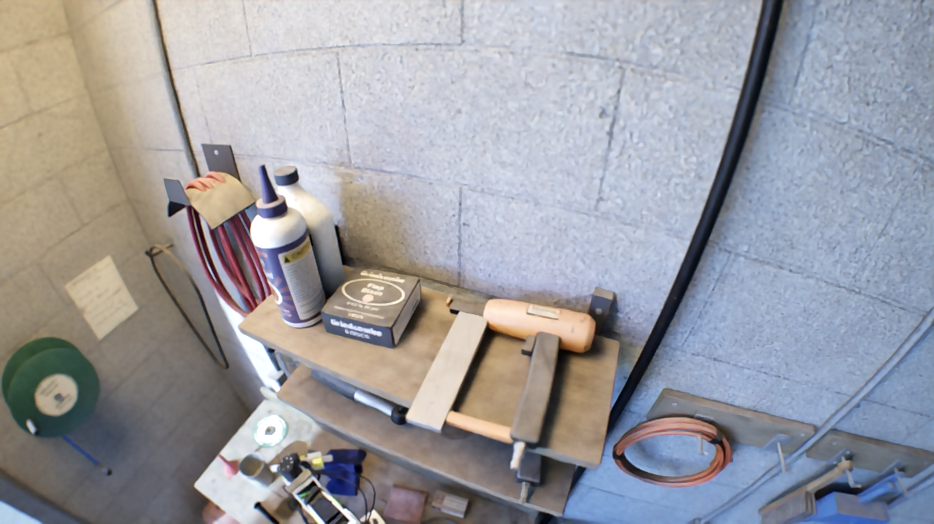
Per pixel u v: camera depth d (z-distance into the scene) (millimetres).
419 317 629
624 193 468
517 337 579
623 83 387
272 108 596
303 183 679
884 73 237
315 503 878
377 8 429
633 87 384
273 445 1309
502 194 543
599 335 602
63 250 858
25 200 702
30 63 592
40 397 735
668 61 350
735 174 390
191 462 1550
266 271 528
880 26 214
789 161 349
